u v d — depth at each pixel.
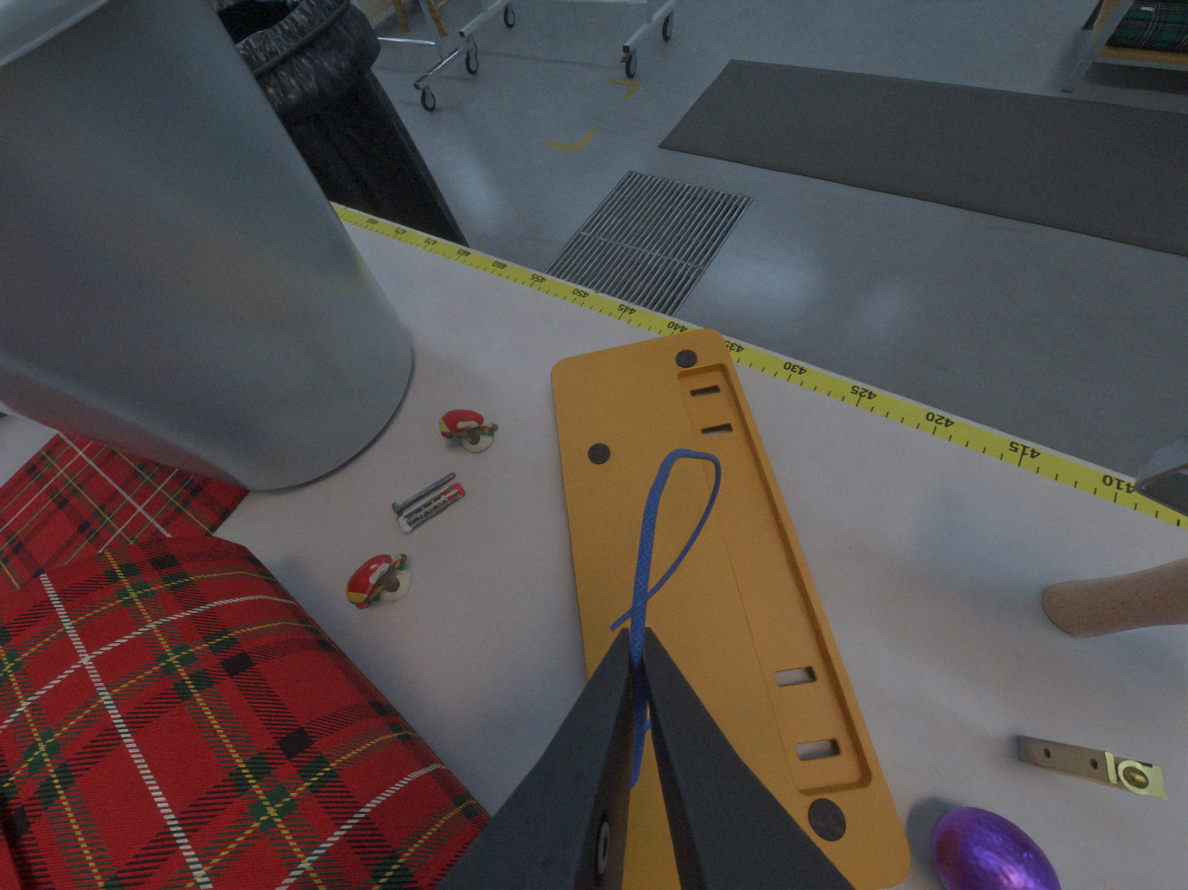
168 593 0.202
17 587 0.356
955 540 0.260
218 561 0.233
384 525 0.327
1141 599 0.189
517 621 0.281
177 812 0.143
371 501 0.339
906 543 0.264
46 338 0.180
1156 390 1.148
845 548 0.268
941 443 0.287
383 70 2.866
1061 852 0.195
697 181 1.832
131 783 0.147
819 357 1.361
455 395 0.372
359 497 0.342
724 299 1.525
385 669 0.281
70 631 0.178
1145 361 1.187
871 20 2.180
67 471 0.407
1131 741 0.207
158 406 0.230
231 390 0.246
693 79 2.194
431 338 0.407
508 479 0.328
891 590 0.254
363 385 0.320
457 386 0.376
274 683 0.185
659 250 1.688
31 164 0.147
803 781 0.213
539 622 0.278
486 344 0.392
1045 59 1.830
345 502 0.342
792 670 0.244
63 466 0.411
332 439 0.321
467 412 0.306
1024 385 1.214
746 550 0.266
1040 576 0.244
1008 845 0.173
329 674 0.206
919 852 0.203
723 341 0.326
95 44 0.149
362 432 0.339
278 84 0.703
